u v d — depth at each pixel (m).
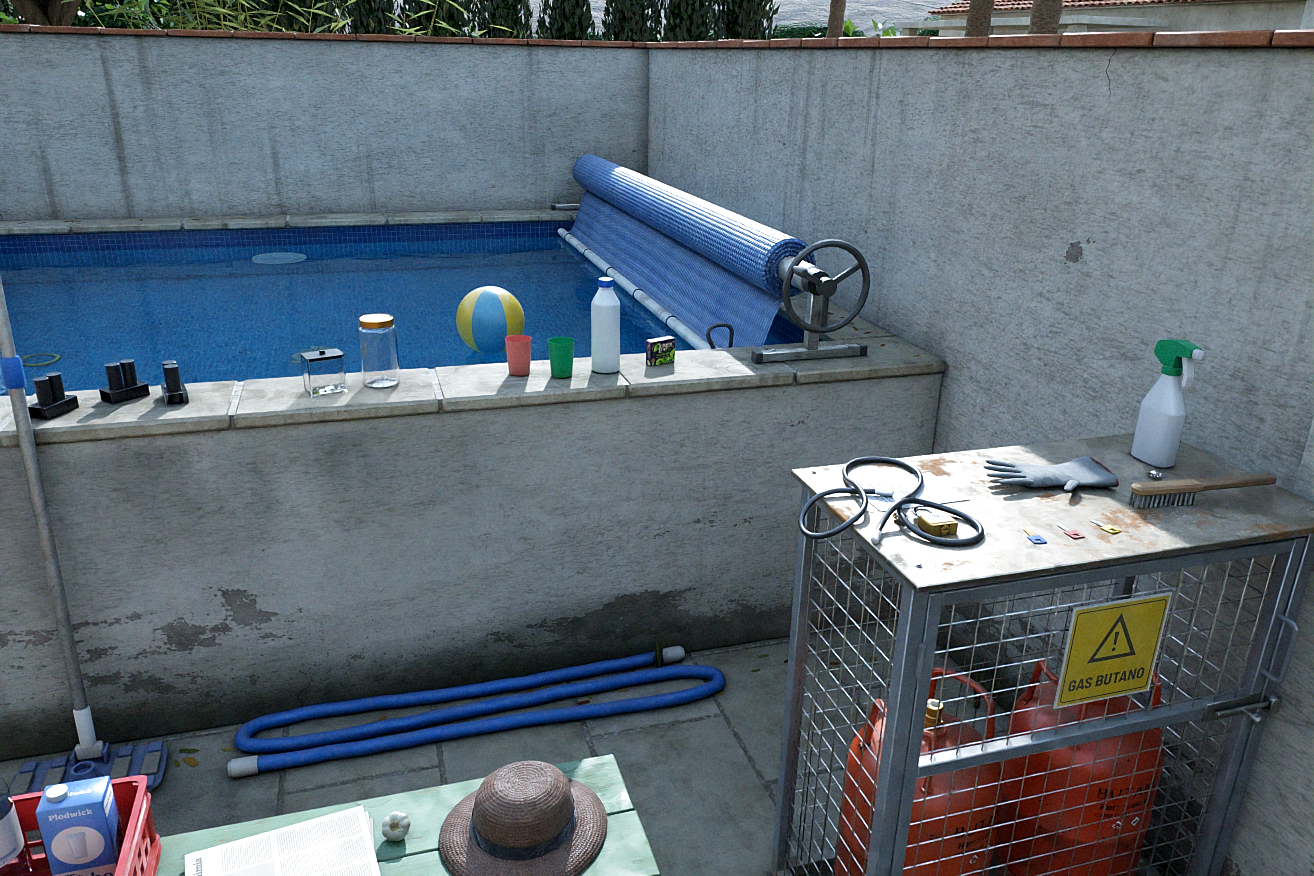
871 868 1.701
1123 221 2.210
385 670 2.745
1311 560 1.735
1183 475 1.843
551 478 2.686
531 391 2.569
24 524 2.322
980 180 2.694
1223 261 1.968
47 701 2.491
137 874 1.538
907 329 3.127
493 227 5.358
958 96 2.755
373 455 2.514
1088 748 1.911
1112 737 1.917
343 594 2.626
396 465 2.542
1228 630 2.032
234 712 2.655
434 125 5.273
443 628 2.752
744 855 2.271
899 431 2.975
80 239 4.790
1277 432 1.884
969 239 2.768
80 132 4.808
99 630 2.465
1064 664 1.640
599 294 2.656
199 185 5.043
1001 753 1.677
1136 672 1.701
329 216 5.167
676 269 3.875
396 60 5.108
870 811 1.709
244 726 2.604
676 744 2.632
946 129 2.824
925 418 2.986
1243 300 1.931
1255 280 1.901
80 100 4.762
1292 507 1.719
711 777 2.514
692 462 2.800
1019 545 1.561
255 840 1.664
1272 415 1.891
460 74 5.222
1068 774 1.918
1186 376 1.802
